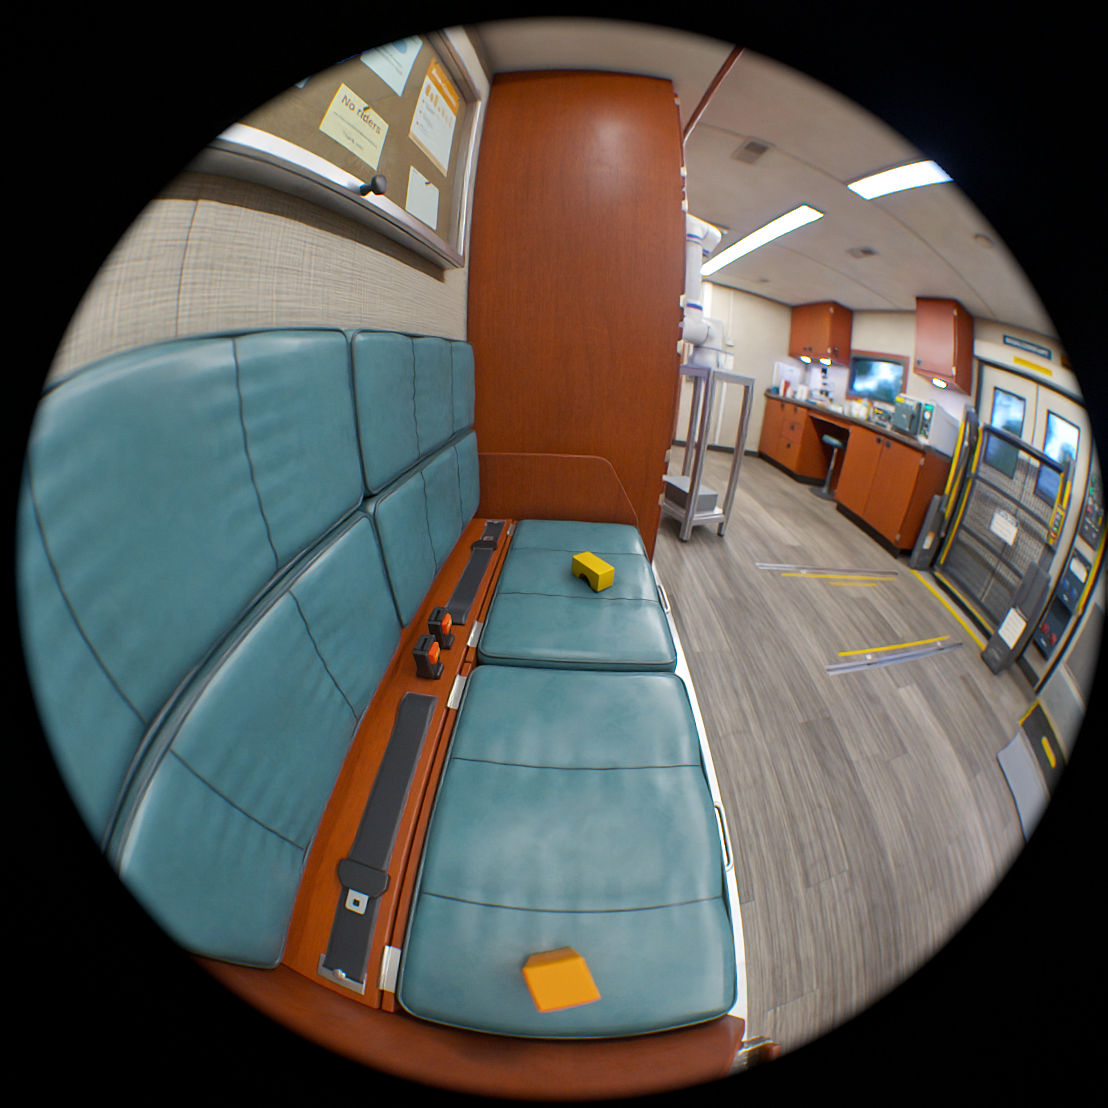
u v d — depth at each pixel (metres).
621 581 0.699
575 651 0.531
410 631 0.566
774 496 2.741
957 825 0.316
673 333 0.761
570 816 0.310
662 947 0.170
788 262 1.787
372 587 0.390
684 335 1.402
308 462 0.257
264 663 0.203
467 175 0.402
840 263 1.375
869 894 0.316
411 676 0.482
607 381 0.842
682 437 4.060
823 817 0.576
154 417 0.088
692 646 1.191
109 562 0.069
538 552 0.787
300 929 0.132
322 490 0.285
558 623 0.581
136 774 0.060
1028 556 0.734
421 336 0.455
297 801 0.205
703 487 1.956
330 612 0.307
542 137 0.440
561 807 0.319
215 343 0.122
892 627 1.218
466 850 0.265
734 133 0.499
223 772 0.135
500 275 0.696
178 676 0.119
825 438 2.696
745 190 0.973
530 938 0.187
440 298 0.576
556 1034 0.084
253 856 0.125
